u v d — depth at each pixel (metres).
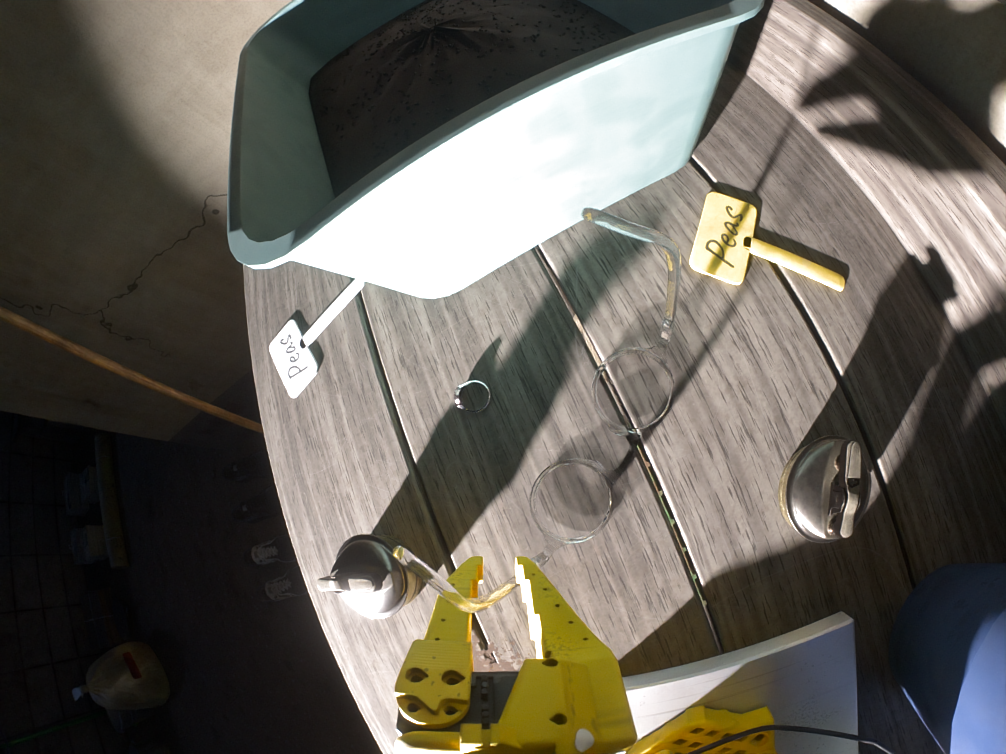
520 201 0.208
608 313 0.246
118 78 0.296
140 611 1.579
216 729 1.240
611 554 0.217
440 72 0.230
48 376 0.627
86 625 1.719
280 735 1.120
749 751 0.128
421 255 0.214
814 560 0.173
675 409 0.222
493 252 0.248
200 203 0.551
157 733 1.403
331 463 0.291
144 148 0.404
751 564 0.187
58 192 0.360
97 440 1.852
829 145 0.203
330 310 0.318
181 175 0.484
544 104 0.144
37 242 0.393
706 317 0.225
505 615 0.228
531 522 0.236
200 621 1.369
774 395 0.203
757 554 0.187
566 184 0.210
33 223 0.365
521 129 0.155
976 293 0.129
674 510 0.211
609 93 0.149
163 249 0.582
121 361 0.749
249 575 1.300
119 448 1.887
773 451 0.197
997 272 0.110
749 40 0.207
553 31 0.224
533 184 0.198
